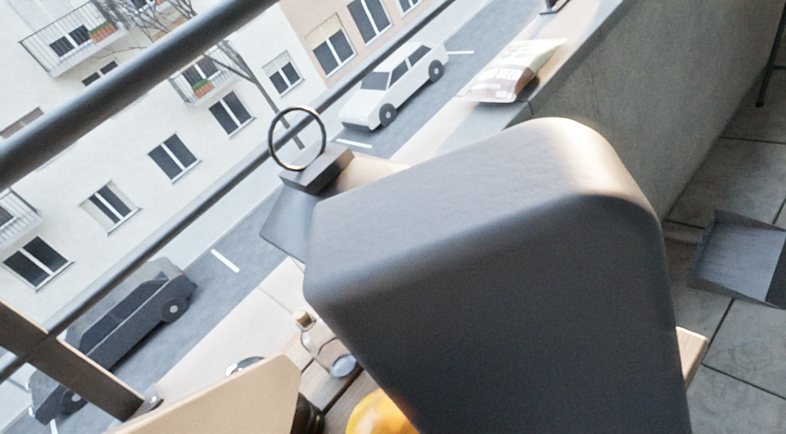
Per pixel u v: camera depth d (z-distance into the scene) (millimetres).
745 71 1638
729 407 1040
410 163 889
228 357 708
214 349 735
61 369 627
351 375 557
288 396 152
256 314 755
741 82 1636
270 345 689
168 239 677
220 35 655
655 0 1129
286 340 683
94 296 633
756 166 1466
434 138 919
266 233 470
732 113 1644
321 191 411
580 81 997
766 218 1327
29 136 547
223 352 721
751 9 1549
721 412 1039
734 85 1598
